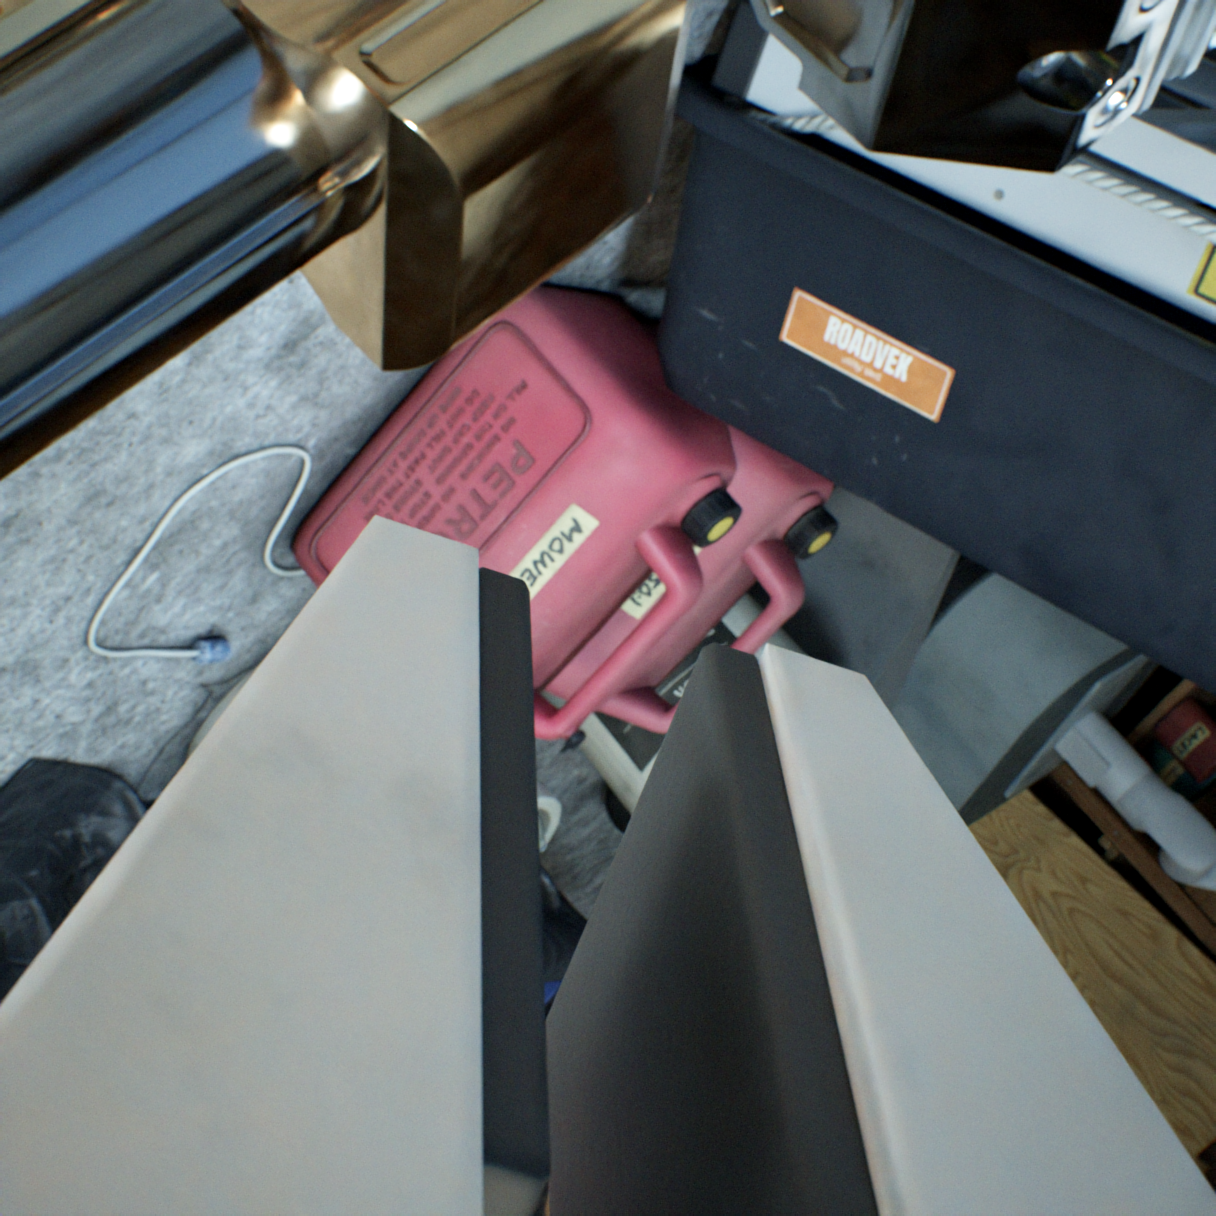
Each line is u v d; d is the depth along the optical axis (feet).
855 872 0.243
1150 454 7.194
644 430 8.101
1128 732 18.044
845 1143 0.205
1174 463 7.159
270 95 4.306
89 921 0.188
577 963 0.297
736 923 0.238
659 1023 0.253
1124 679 15.084
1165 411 7.135
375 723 0.234
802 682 0.281
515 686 0.257
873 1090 0.209
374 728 0.233
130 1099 0.171
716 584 9.225
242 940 0.193
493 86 4.201
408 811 0.221
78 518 7.588
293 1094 0.178
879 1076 0.210
